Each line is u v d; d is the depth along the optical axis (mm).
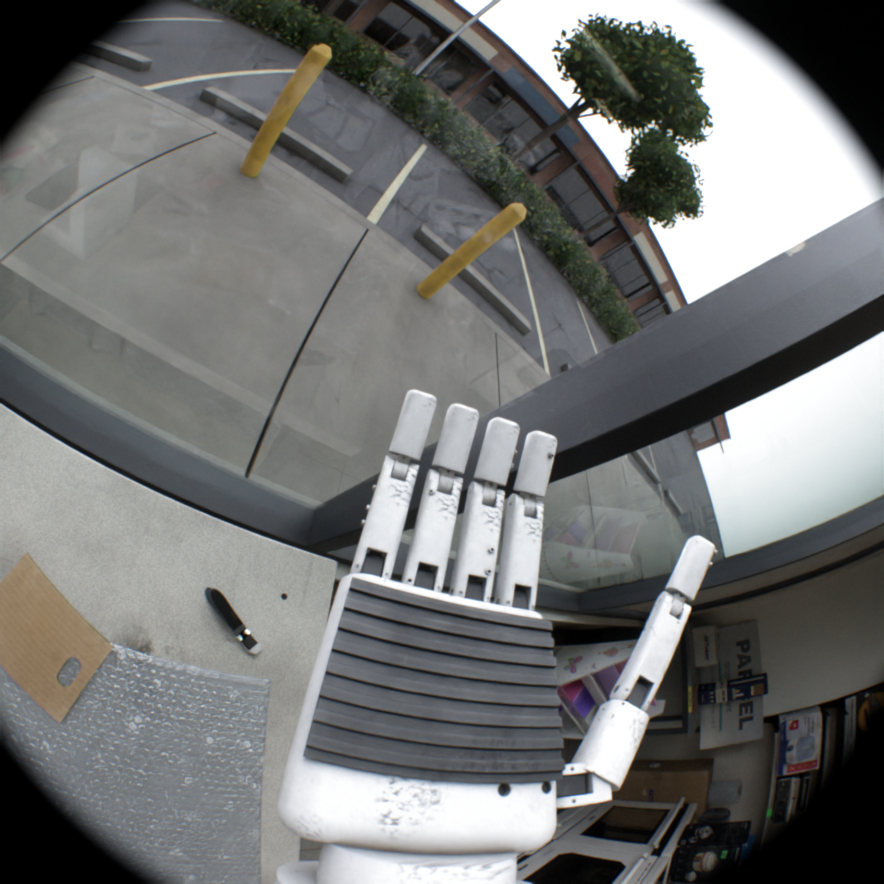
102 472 291
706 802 995
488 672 89
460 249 2177
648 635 111
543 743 73
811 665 1012
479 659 93
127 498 305
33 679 142
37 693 138
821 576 1101
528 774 65
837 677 818
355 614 94
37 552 205
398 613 98
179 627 295
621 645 1330
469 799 59
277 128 1443
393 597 102
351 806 52
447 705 79
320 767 58
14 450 210
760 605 1498
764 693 1084
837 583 1100
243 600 361
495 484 150
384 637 90
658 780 1301
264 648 352
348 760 60
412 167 4173
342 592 105
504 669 92
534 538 140
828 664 916
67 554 232
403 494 137
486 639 99
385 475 139
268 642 359
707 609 1621
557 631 2094
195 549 345
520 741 72
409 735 69
